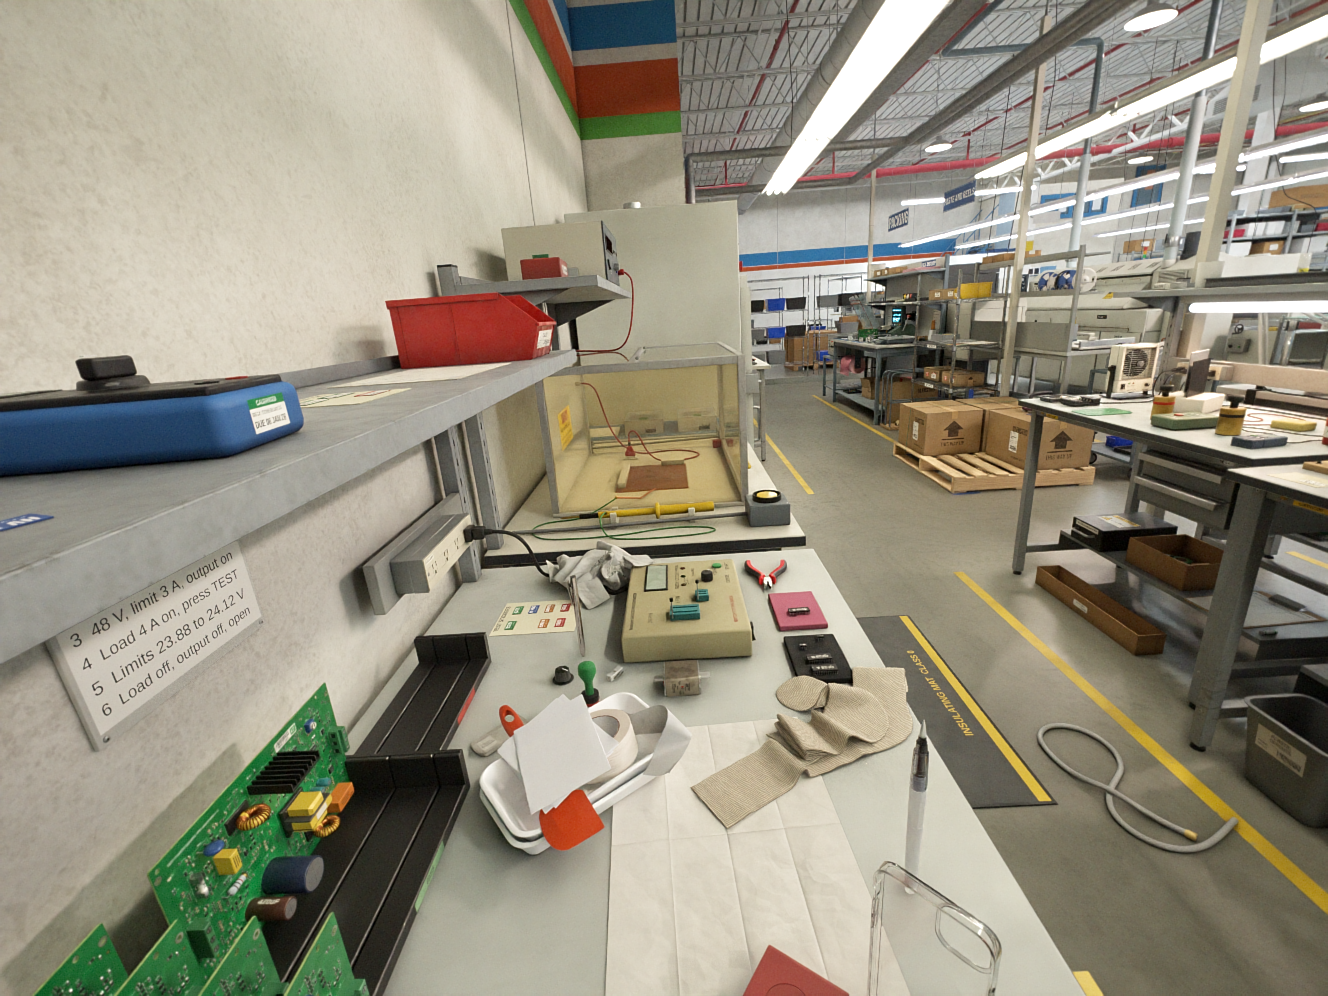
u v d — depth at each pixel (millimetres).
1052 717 2013
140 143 560
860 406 8068
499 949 508
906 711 756
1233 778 1718
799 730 703
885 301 7320
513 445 1766
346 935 515
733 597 984
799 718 763
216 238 647
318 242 838
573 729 662
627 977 478
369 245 982
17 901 420
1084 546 2779
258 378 329
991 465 4482
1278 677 2128
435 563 922
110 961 391
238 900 502
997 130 16038
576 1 3518
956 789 637
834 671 831
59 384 472
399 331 888
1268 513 1573
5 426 277
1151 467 2119
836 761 680
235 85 692
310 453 295
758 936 502
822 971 472
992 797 1707
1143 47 11108
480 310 878
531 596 1158
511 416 1765
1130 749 1852
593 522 1551
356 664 865
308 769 541
